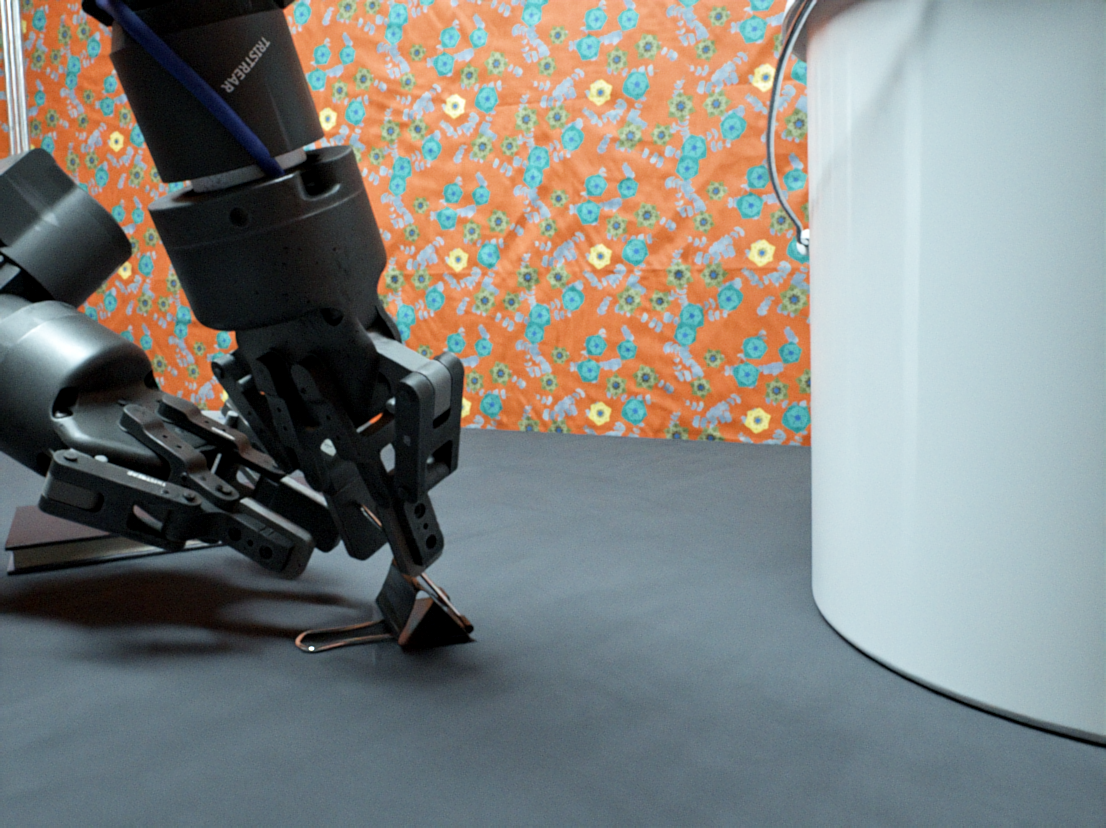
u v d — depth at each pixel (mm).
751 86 809
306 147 994
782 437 843
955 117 278
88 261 423
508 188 911
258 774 263
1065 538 270
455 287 949
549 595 422
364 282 300
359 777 262
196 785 257
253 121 269
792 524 550
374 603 412
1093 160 249
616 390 898
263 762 270
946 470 297
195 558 484
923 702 307
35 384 362
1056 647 276
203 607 407
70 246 415
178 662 345
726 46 812
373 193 970
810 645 359
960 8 272
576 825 237
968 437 289
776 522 555
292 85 279
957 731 286
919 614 314
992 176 271
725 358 852
